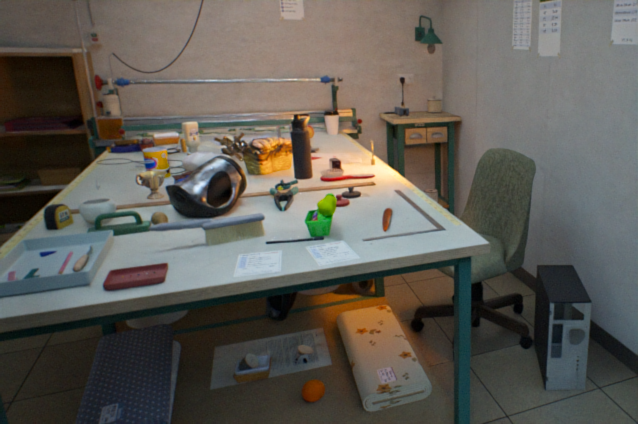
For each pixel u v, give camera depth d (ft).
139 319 7.418
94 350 8.099
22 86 10.022
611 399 7.162
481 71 11.408
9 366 7.671
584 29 8.001
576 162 8.551
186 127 8.542
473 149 12.224
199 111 11.424
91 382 5.530
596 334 8.519
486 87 11.266
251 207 5.870
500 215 8.691
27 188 9.787
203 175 5.569
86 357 7.918
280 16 11.624
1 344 8.219
